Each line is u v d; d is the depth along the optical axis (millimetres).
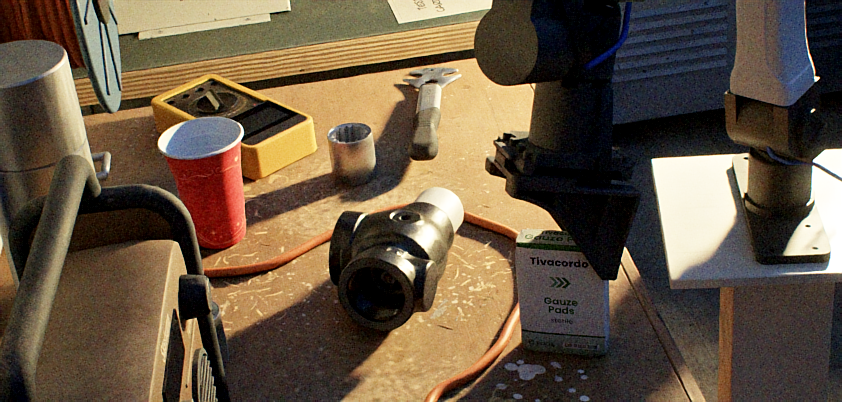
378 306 1178
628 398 1083
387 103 1565
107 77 1294
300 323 1212
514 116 1508
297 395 1125
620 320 1171
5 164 1039
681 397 1078
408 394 1113
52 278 824
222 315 1231
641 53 3127
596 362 1125
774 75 1270
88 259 959
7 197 1057
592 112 1034
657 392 1086
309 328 1204
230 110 1502
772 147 1319
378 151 1469
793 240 1337
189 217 1000
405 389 1119
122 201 983
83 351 862
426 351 1160
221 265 1305
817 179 1448
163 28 1911
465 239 1304
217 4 1904
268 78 1839
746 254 1341
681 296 2740
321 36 1845
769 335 1426
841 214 1386
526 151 1026
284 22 1898
